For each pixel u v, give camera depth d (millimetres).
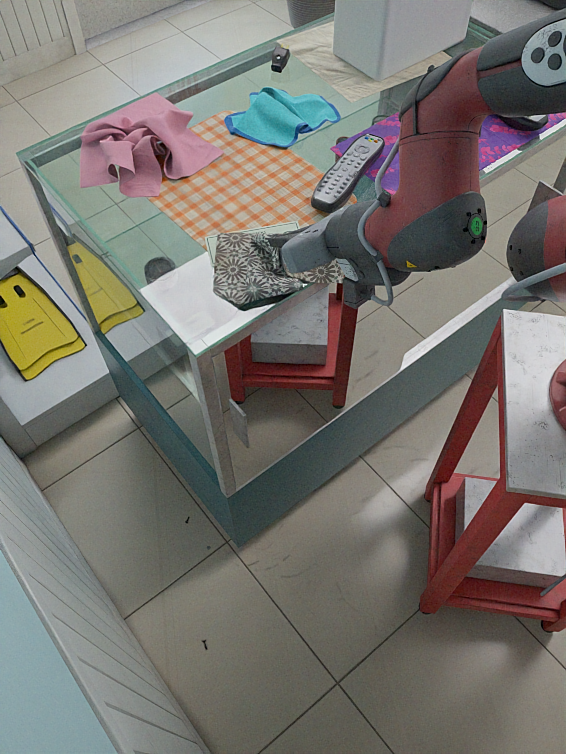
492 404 1955
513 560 1436
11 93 2902
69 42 3008
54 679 554
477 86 587
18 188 2534
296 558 1701
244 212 1062
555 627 1533
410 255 694
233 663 1558
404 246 692
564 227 663
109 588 1662
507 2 1445
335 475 1832
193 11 3284
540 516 1493
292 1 3019
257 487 1419
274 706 1504
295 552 1710
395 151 717
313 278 977
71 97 2875
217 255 1004
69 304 2013
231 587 1661
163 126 1116
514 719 1480
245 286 971
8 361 1895
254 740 1465
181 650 1576
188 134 1178
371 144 1109
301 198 1079
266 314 956
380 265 740
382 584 1660
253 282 951
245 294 944
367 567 1685
